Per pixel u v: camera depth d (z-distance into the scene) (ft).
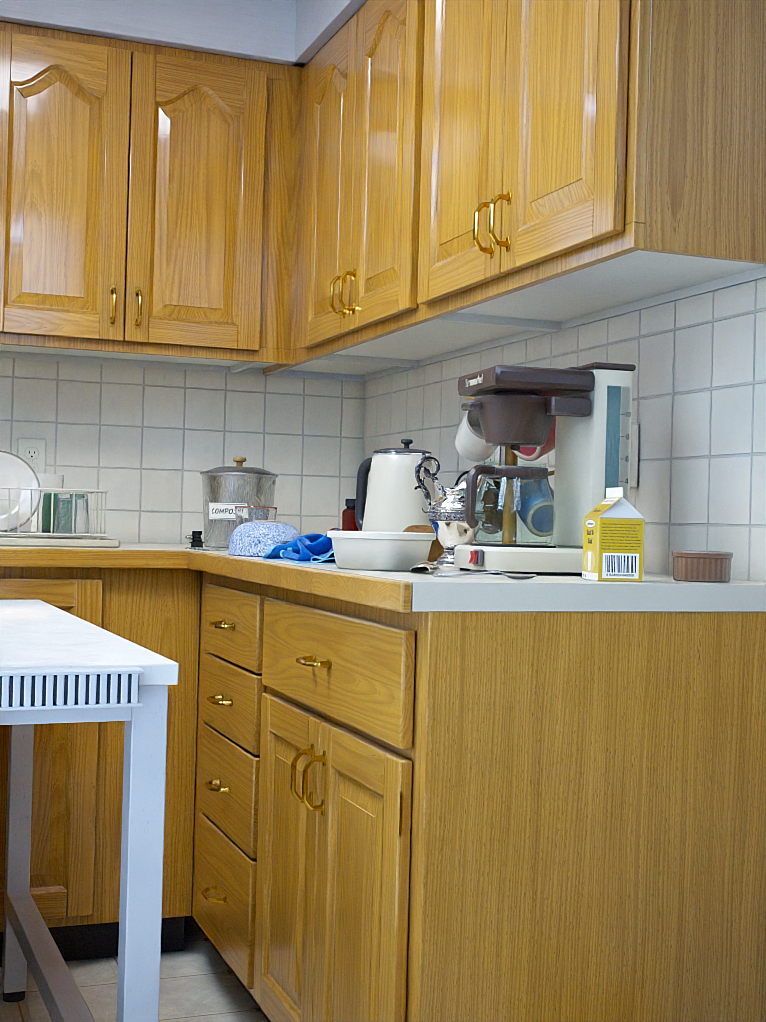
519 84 6.940
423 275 8.114
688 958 6.081
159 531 11.436
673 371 7.359
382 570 6.664
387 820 5.819
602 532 6.137
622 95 6.019
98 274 10.241
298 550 7.849
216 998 8.866
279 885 7.353
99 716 5.229
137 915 5.291
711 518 6.984
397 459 8.472
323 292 9.990
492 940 5.724
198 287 10.512
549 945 5.824
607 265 6.684
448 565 7.357
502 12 7.159
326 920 6.564
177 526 11.492
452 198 7.744
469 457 7.952
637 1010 5.985
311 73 10.411
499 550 6.603
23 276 10.030
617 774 5.944
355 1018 6.150
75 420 11.178
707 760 6.115
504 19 7.133
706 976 6.116
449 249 7.801
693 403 7.169
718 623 6.134
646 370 7.621
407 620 5.847
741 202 6.173
